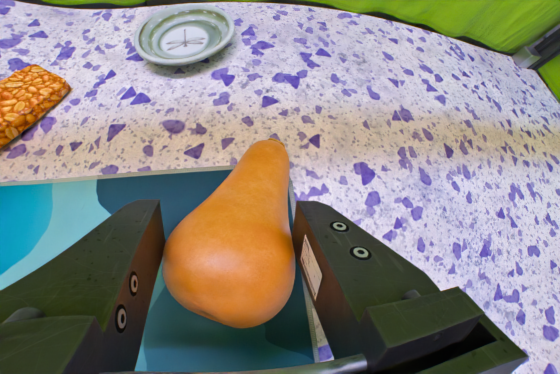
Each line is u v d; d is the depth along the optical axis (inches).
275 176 5.73
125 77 7.83
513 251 8.34
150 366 4.91
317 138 8.28
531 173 10.38
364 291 2.85
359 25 11.36
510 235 8.59
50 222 5.56
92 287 2.24
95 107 7.19
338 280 3.00
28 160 6.09
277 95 8.63
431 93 10.48
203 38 8.67
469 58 12.98
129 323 2.41
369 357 2.11
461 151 9.55
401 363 2.12
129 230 3.34
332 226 4.15
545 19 12.85
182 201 6.64
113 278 2.45
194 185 6.87
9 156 6.01
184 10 8.65
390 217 7.76
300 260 4.57
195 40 8.56
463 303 2.30
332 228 4.09
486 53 14.04
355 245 3.73
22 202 5.56
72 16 8.49
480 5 11.34
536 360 6.82
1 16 7.80
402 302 2.37
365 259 3.42
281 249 4.46
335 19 11.14
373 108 9.28
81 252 2.69
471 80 11.97
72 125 6.80
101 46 8.17
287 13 10.63
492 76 12.94
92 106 7.18
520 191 9.68
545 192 10.13
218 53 8.91
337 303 2.94
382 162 8.45
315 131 8.37
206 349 5.40
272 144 6.47
